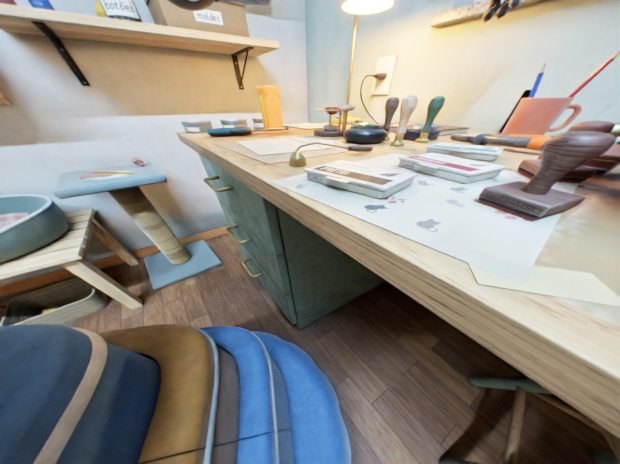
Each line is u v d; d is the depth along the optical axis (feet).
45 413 0.331
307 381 1.560
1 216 2.099
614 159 0.679
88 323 2.537
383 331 2.425
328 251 1.613
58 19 1.509
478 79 1.722
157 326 0.767
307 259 1.523
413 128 1.409
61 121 2.203
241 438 0.749
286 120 3.465
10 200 2.263
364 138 1.255
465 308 0.301
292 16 2.662
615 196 0.567
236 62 2.646
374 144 1.301
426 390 1.927
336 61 2.678
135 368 0.545
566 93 1.415
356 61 2.470
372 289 2.970
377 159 0.947
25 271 1.785
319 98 3.208
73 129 2.283
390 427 1.709
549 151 0.408
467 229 0.424
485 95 1.734
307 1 2.605
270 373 0.988
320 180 0.656
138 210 2.516
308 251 1.462
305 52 2.990
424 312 2.640
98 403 0.417
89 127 2.337
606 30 1.206
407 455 1.573
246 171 0.814
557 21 1.316
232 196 1.519
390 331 2.425
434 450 1.595
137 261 3.436
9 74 1.874
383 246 0.382
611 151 0.729
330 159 0.963
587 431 1.681
